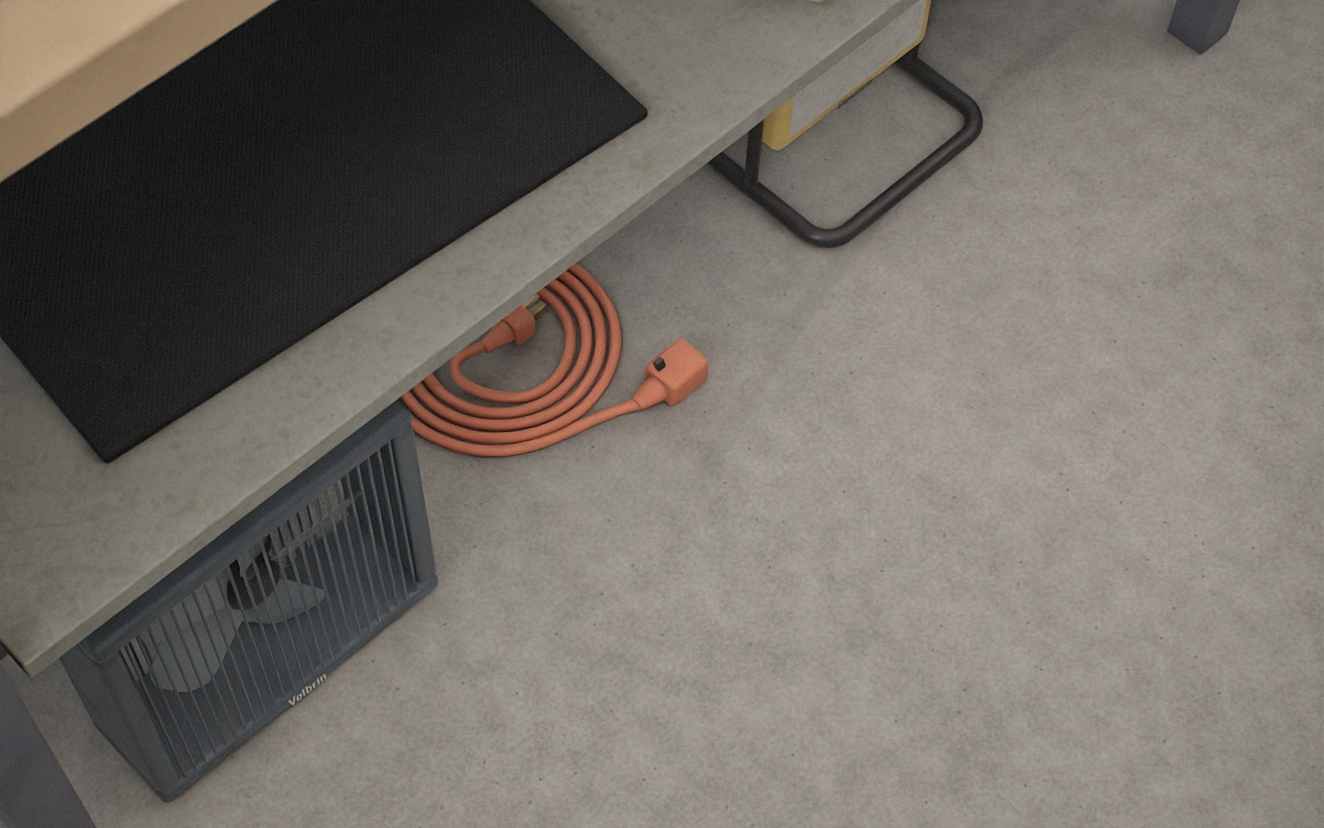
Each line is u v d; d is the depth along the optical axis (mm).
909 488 1716
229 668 1604
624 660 1636
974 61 1946
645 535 1691
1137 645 1648
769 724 1610
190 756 1542
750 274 1822
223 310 1282
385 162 1341
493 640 1643
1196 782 1591
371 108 1363
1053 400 1761
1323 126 1913
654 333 1790
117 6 836
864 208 1842
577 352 1779
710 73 1392
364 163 1340
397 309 1294
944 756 1599
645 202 1349
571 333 1778
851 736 1606
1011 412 1754
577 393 1748
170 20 844
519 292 1305
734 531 1694
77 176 1332
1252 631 1655
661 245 1836
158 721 1473
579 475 1719
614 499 1708
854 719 1613
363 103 1365
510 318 1763
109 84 842
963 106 1902
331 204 1324
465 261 1313
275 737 1600
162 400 1249
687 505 1706
